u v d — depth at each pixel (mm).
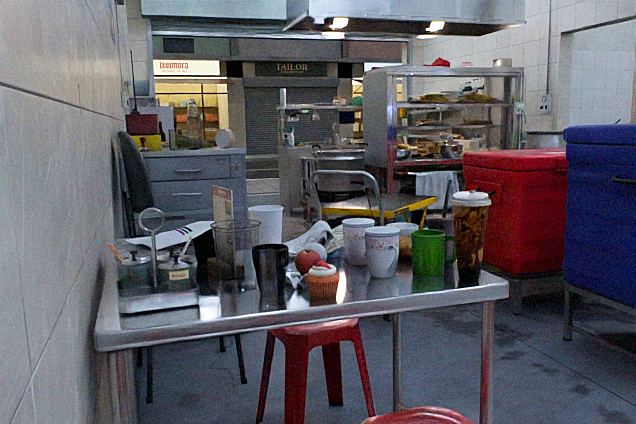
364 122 4946
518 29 7391
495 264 3464
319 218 3309
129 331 1063
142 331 1070
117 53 3718
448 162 4703
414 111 9490
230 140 3022
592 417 2184
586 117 7790
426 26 5956
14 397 530
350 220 1529
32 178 684
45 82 827
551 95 6862
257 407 2313
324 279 1199
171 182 2882
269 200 8612
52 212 808
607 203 2582
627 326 3126
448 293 1271
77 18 1346
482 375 1384
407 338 3017
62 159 941
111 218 2031
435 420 1310
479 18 5250
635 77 5695
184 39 8767
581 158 2697
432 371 2613
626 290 2504
